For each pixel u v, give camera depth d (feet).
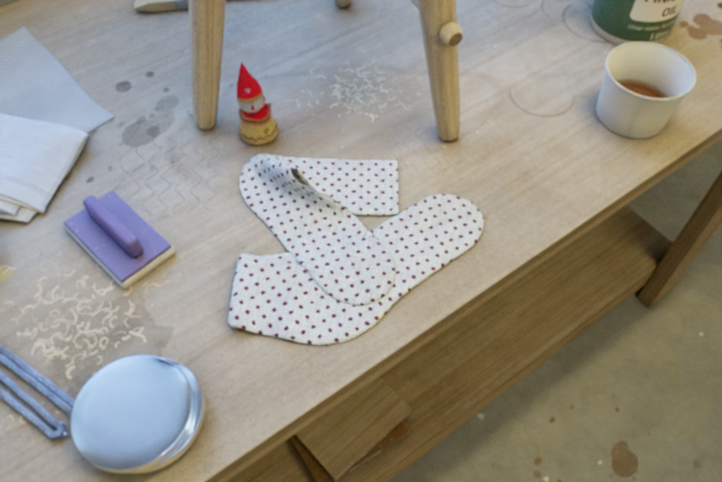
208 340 2.041
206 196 2.380
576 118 2.613
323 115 2.624
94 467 1.814
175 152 2.507
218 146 2.525
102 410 1.808
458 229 2.277
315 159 2.469
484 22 2.975
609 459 4.623
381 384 4.308
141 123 2.599
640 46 2.536
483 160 2.482
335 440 4.091
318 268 2.167
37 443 1.853
